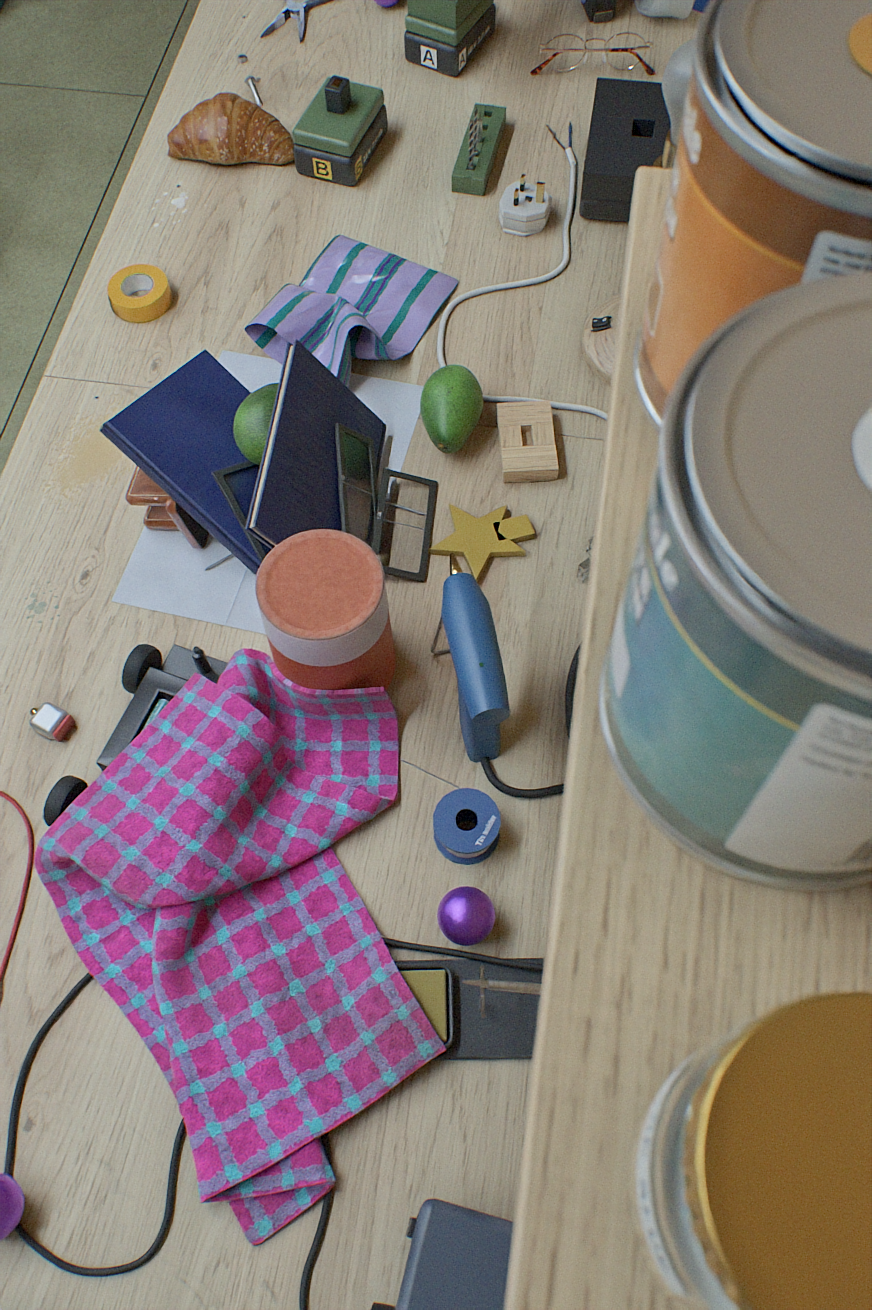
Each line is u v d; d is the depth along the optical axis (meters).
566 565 0.985
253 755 0.845
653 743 0.283
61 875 0.840
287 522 0.904
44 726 0.904
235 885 0.820
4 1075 0.795
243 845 0.835
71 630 0.964
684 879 0.306
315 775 0.886
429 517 1.006
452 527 1.006
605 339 1.075
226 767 0.833
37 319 2.353
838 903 0.302
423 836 0.871
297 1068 0.775
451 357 1.099
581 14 1.348
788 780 0.247
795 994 0.291
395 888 0.853
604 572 0.352
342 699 0.879
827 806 0.251
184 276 1.157
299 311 1.075
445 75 1.300
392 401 1.074
